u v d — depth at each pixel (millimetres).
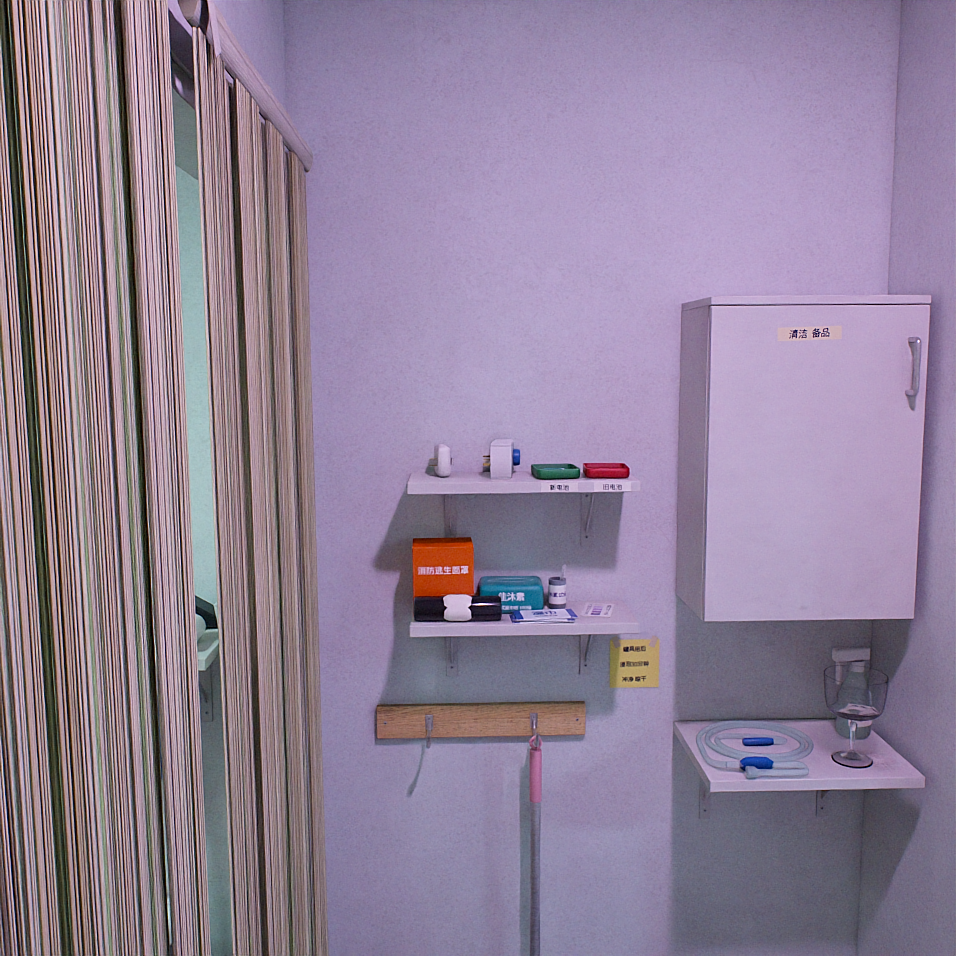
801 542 1723
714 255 1871
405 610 1941
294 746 1535
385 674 1957
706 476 1711
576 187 1846
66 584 643
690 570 1829
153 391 838
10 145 604
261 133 1383
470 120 1824
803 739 1886
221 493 1075
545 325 1877
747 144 1846
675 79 1826
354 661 1952
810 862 2040
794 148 1849
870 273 1885
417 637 1949
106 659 716
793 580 1732
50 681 649
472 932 2035
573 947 2047
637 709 1984
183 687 918
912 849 1808
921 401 1698
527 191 1844
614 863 2026
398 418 1891
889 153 1856
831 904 2054
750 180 1854
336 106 1812
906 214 1806
